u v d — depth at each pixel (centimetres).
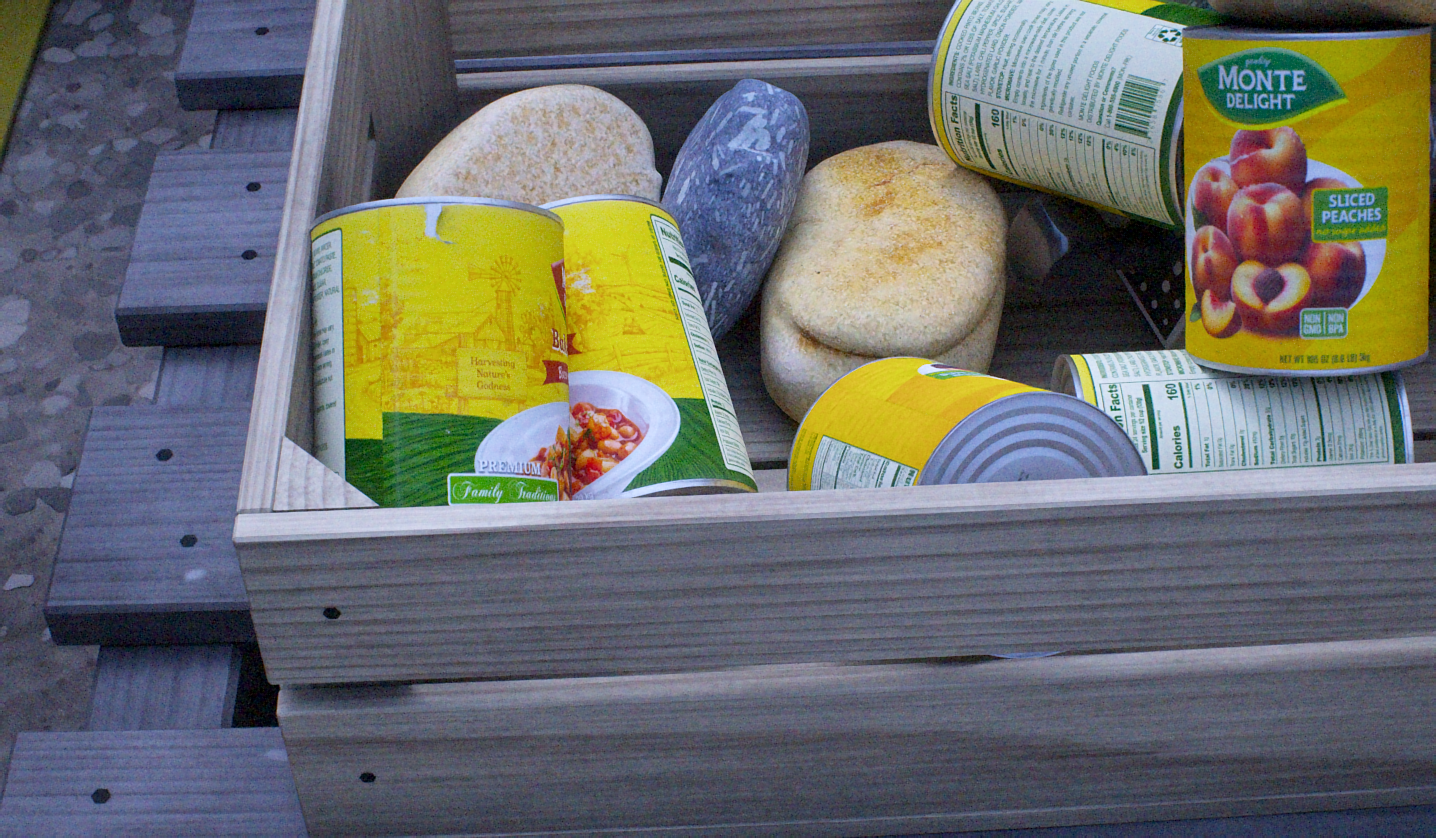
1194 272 73.8
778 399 82.0
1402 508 62.8
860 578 63.8
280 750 74.5
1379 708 68.7
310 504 62.6
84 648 96.8
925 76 88.0
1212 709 68.3
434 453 67.0
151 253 91.9
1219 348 73.0
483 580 63.2
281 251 69.9
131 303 89.8
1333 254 70.6
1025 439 67.2
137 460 83.8
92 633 79.7
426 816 70.2
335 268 68.8
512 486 67.6
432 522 62.1
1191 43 72.2
